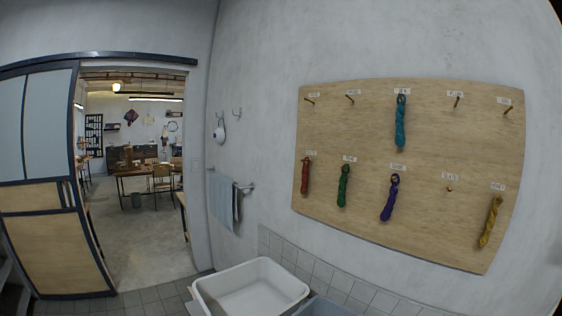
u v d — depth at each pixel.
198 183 1.543
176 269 1.598
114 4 0.665
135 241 1.883
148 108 5.677
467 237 0.261
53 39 0.388
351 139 0.542
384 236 0.464
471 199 0.265
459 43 0.237
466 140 0.275
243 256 1.172
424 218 0.371
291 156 0.768
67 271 0.624
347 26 0.499
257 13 0.869
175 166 3.376
